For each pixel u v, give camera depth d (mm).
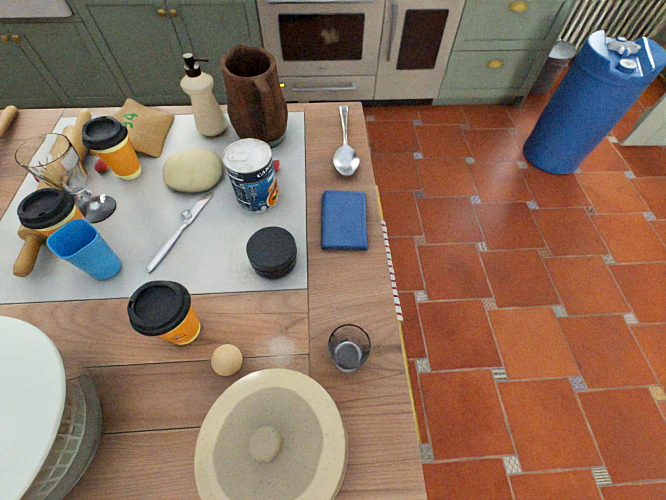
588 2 2315
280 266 569
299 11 1776
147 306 460
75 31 1791
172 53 1924
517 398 1369
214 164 711
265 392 336
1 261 617
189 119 839
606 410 1352
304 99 2205
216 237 654
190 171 687
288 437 312
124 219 672
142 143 752
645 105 2437
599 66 1555
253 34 1860
